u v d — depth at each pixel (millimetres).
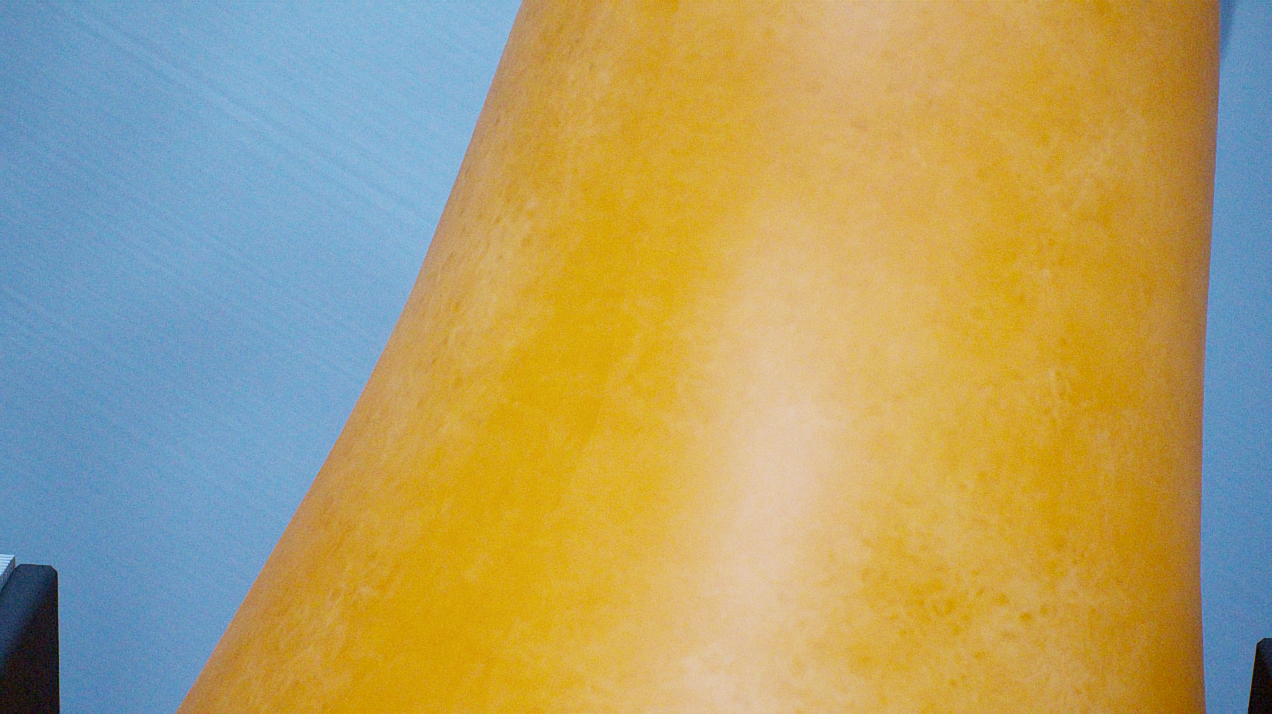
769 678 119
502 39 322
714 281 125
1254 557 341
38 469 322
